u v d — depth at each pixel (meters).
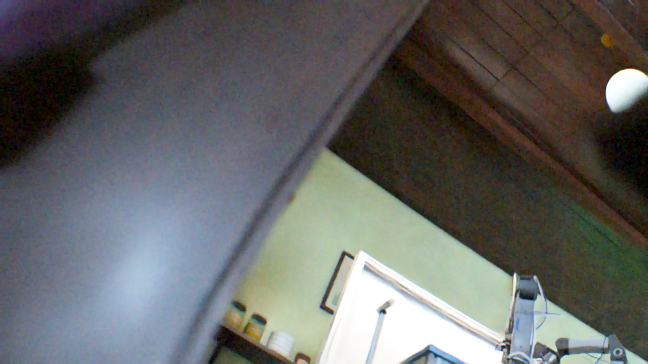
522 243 4.140
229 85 0.508
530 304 1.557
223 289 0.370
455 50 3.151
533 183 3.766
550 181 3.750
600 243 4.116
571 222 3.986
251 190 0.454
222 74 0.508
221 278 0.411
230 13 0.575
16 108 0.288
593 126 0.264
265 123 0.520
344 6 0.813
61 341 0.237
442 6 2.977
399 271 3.428
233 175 0.446
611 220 3.779
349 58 0.729
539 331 4.174
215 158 0.439
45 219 0.269
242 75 0.533
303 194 3.184
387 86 3.314
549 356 1.939
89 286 0.273
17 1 0.211
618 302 4.569
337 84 0.667
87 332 0.255
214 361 2.038
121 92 0.383
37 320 0.232
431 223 4.029
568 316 4.648
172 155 0.399
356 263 2.250
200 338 0.327
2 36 0.209
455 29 3.066
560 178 3.557
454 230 4.077
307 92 0.608
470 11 2.994
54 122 0.310
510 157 3.632
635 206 3.870
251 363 2.192
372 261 2.345
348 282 2.146
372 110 3.428
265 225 0.445
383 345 2.130
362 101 3.387
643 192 0.259
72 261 0.272
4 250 0.236
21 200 0.261
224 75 0.509
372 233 3.460
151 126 0.395
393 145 3.598
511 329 1.799
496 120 3.319
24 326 0.224
